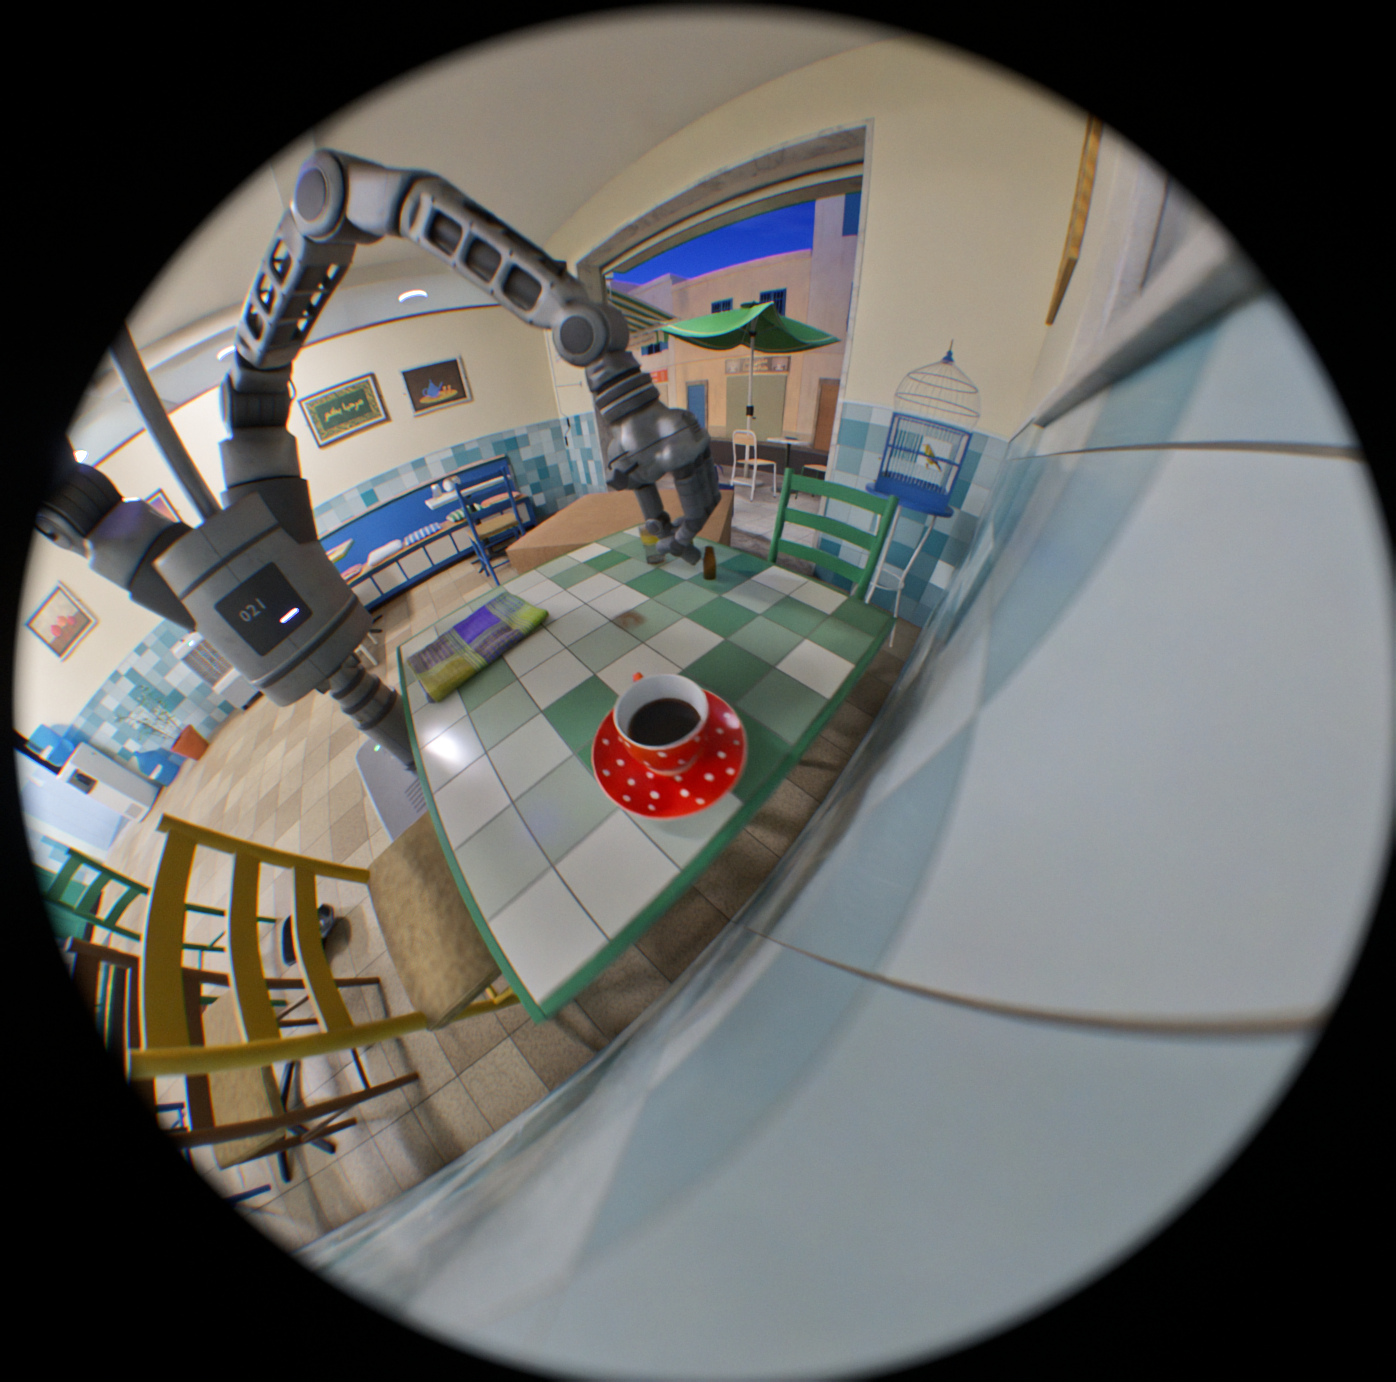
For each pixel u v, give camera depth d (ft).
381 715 2.024
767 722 1.096
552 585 1.792
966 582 1.639
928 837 0.371
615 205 2.268
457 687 1.197
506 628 1.448
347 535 5.581
